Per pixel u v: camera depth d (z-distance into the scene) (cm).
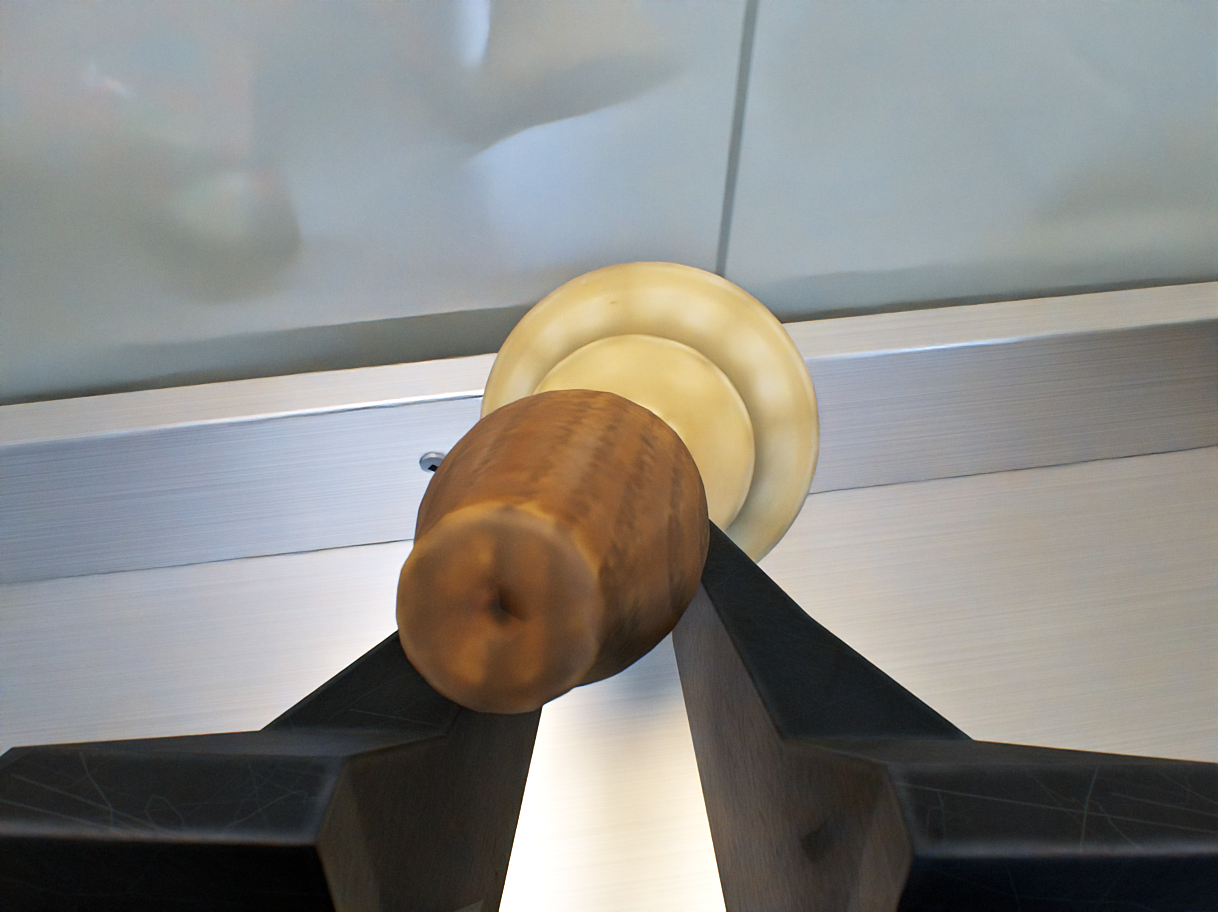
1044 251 27.9
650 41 20.6
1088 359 28.3
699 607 10.0
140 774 5.0
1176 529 31.8
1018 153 24.6
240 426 25.9
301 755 5.2
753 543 19.7
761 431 17.4
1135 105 23.7
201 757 5.1
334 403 26.0
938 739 7.1
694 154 23.4
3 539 29.1
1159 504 32.5
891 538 31.9
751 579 9.8
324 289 25.6
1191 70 23.0
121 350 26.5
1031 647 29.1
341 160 22.2
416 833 6.6
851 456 31.3
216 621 30.4
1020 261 28.2
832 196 25.1
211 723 28.2
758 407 17.5
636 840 25.7
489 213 24.1
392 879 6.1
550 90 21.3
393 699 7.7
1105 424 31.7
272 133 21.3
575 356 15.3
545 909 24.6
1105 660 28.8
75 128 20.5
